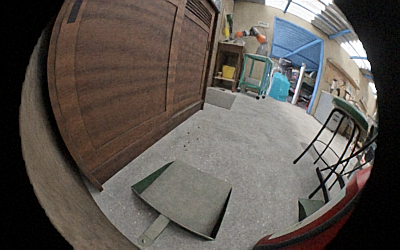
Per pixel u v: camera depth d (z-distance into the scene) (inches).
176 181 13.51
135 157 15.42
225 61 91.51
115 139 10.71
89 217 2.70
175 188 12.52
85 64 5.12
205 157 18.59
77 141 5.96
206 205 10.91
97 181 8.35
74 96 5.02
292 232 3.02
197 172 15.52
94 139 8.08
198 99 32.99
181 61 19.30
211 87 75.18
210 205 10.95
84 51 4.43
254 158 19.45
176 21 12.18
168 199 10.93
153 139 18.80
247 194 12.56
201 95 34.15
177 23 12.58
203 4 15.91
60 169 2.98
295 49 119.58
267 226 7.61
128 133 12.51
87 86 6.13
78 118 5.86
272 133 29.47
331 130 49.65
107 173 10.42
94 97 7.19
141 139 14.85
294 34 77.87
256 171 16.51
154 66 13.14
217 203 11.25
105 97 8.39
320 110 58.84
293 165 17.59
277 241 3.48
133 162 14.73
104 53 6.42
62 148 5.79
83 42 3.87
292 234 2.80
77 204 2.50
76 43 3.27
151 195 10.86
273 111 51.10
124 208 8.19
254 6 56.18
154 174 12.51
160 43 12.18
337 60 32.69
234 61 89.92
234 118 34.72
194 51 21.89
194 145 20.99
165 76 15.95
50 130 3.45
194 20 16.55
